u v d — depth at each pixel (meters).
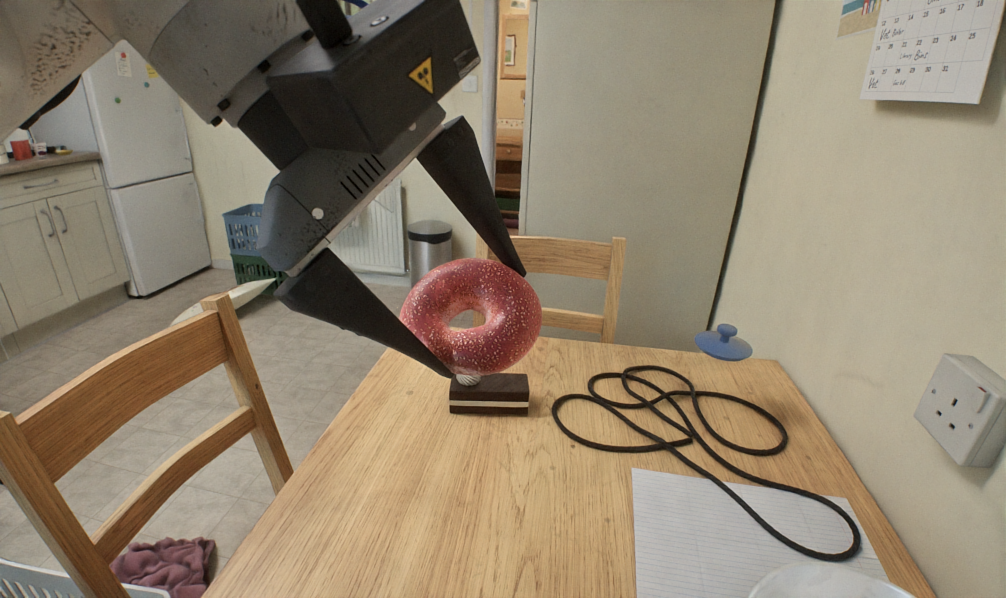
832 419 0.682
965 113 0.459
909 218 0.550
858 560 0.454
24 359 2.032
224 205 3.026
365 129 0.149
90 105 2.212
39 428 0.458
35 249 2.054
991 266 0.418
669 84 1.071
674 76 1.062
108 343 2.213
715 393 0.736
